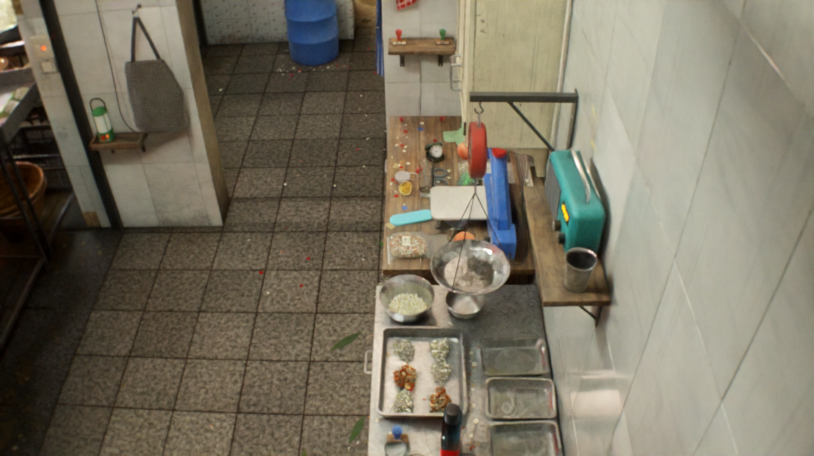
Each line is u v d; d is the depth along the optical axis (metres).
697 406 1.079
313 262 3.813
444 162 3.200
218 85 5.225
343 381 3.239
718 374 1.000
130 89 3.340
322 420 3.084
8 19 4.225
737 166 0.938
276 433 3.035
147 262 3.836
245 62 5.475
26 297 3.535
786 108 0.788
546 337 2.476
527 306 2.585
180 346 3.398
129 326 3.494
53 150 4.529
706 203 1.055
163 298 3.635
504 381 2.306
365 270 3.763
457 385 2.335
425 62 3.336
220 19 5.581
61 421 3.063
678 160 1.176
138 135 3.579
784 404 0.792
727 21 0.943
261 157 4.526
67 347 3.387
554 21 2.051
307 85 5.175
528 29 2.072
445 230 2.867
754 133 0.880
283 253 3.869
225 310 3.570
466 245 2.492
